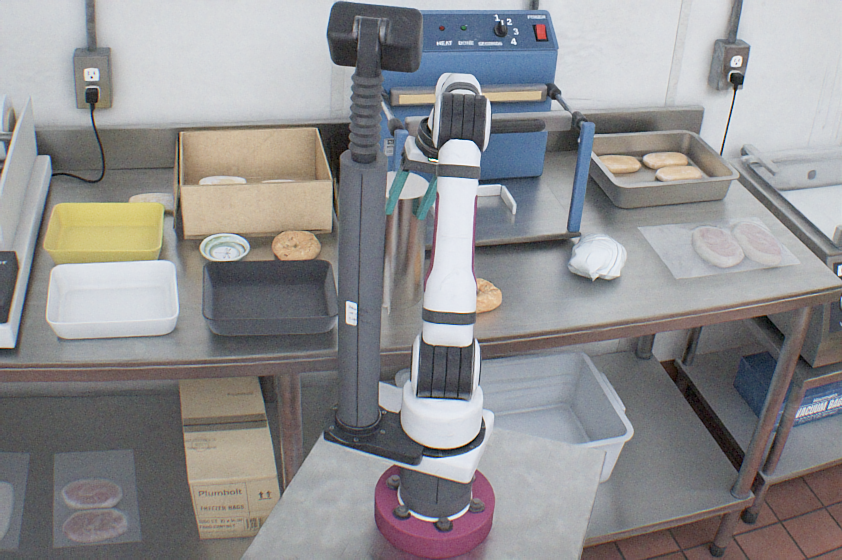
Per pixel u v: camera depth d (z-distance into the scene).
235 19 1.947
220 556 1.753
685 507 2.056
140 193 1.876
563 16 2.195
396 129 1.723
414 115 1.946
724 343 2.809
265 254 1.736
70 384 2.142
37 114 1.871
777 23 2.402
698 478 2.155
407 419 1.131
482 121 1.128
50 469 1.877
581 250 1.763
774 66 2.452
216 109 2.008
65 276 1.520
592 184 2.159
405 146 1.486
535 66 1.993
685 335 2.735
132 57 1.901
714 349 2.804
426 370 1.092
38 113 1.871
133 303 1.519
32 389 2.112
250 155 1.969
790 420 2.155
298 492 1.246
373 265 1.041
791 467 2.261
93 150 1.920
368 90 0.969
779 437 2.181
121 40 1.879
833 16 2.456
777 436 2.185
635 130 2.351
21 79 1.831
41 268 1.567
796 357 1.931
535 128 1.777
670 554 2.186
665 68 2.341
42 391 2.123
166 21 1.898
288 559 1.122
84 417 2.066
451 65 1.930
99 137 1.914
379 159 1.013
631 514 2.027
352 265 1.034
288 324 1.499
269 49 1.997
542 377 2.337
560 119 1.838
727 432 2.402
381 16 0.985
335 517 1.211
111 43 1.874
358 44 0.953
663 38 2.305
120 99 1.925
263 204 1.754
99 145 1.860
